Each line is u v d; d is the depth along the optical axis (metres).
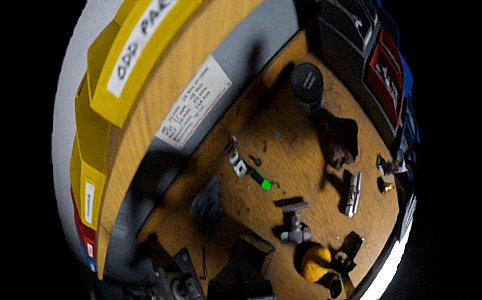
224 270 0.123
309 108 0.369
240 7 0.064
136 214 0.508
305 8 0.362
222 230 0.439
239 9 0.065
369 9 0.174
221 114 0.464
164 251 0.537
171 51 0.063
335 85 0.368
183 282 0.410
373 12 0.160
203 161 0.492
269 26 0.361
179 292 0.369
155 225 0.561
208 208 0.451
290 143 0.404
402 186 0.075
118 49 0.051
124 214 0.469
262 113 0.470
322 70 0.399
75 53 0.094
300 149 0.386
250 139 0.469
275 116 0.446
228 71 0.391
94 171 0.074
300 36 0.386
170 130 0.397
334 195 0.311
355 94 0.320
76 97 0.063
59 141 0.119
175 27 0.066
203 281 0.421
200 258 0.449
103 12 0.120
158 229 0.584
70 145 0.183
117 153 0.074
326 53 0.358
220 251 0.423
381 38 0.183
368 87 0.248
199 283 0.421
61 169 0.147
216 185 0.472
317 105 0.359
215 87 0.397
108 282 0.852
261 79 0.419
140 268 0.862
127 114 0.076
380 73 0.221
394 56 0.160
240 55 0.379
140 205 0.494
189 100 0.379
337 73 0.362
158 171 0.456
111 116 0.069
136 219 0.524
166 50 0.066
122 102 0.070
